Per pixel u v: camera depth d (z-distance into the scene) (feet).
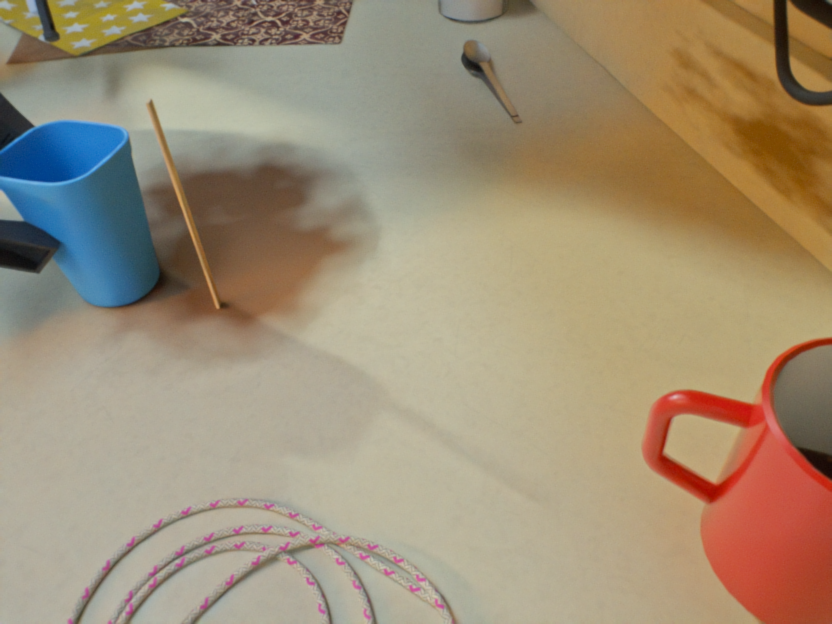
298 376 1.258
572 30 2.245
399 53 2.250
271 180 1.736
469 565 0.985
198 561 1.008
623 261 1.452
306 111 1.991
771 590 0.854
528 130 1.860
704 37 1.618
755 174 1.548
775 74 1.427
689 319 1.320
